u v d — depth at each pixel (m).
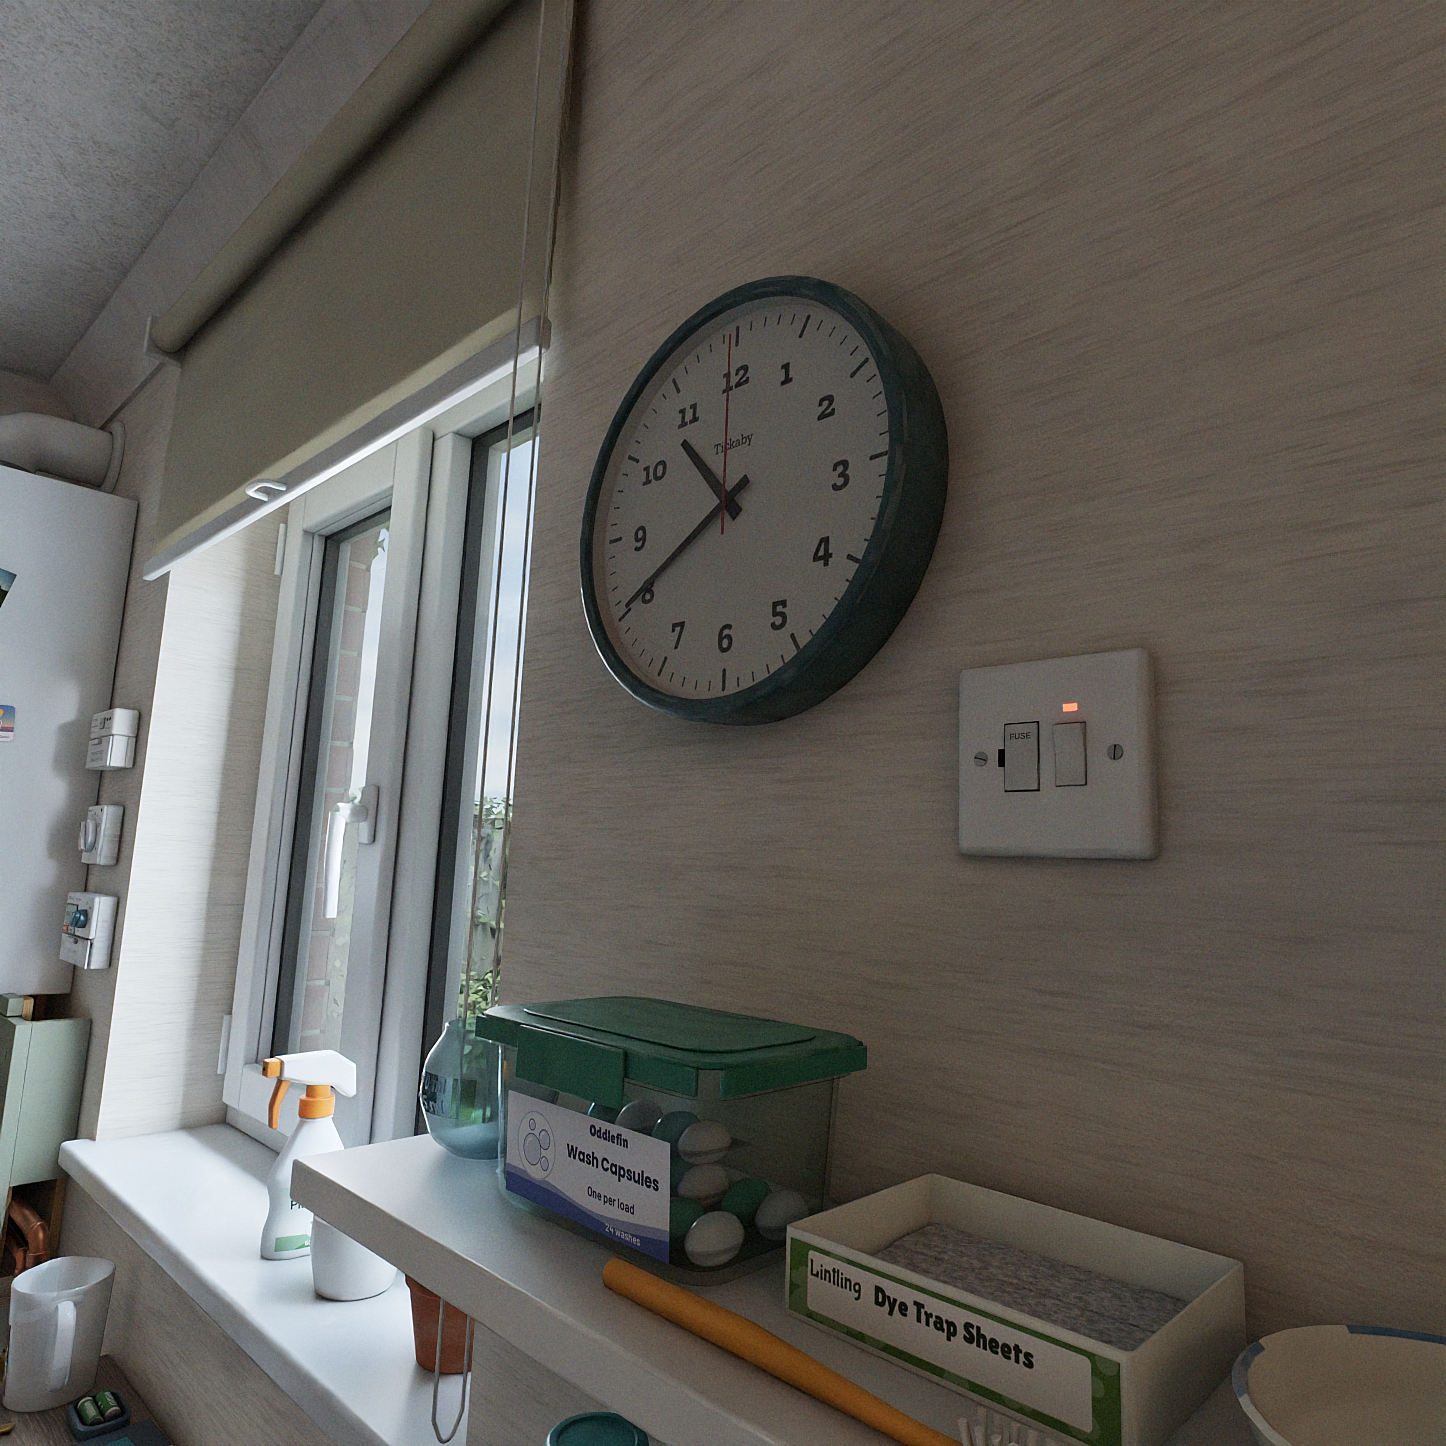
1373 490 0.348
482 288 0.803
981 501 0.461
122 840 1.377
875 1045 0.461
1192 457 0.394
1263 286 0.384
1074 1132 0.391
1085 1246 0.368
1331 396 0.361
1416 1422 0.267
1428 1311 0.306
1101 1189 0.380
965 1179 0.420
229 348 1.288
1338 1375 0.274
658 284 0.665
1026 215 0.466
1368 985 0.329
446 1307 0.735
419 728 1.144
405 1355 0.762
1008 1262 0.366
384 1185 0.461
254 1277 0.890
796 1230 0.345
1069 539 0.427
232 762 1.433
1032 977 0.412
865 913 0.476
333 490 1.367
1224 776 0.369
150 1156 1.223
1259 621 0.368
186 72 1.085
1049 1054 0.402
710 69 0.657
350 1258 0.847
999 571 0.449
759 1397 0.290
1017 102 0.478
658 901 0.581
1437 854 0.320
